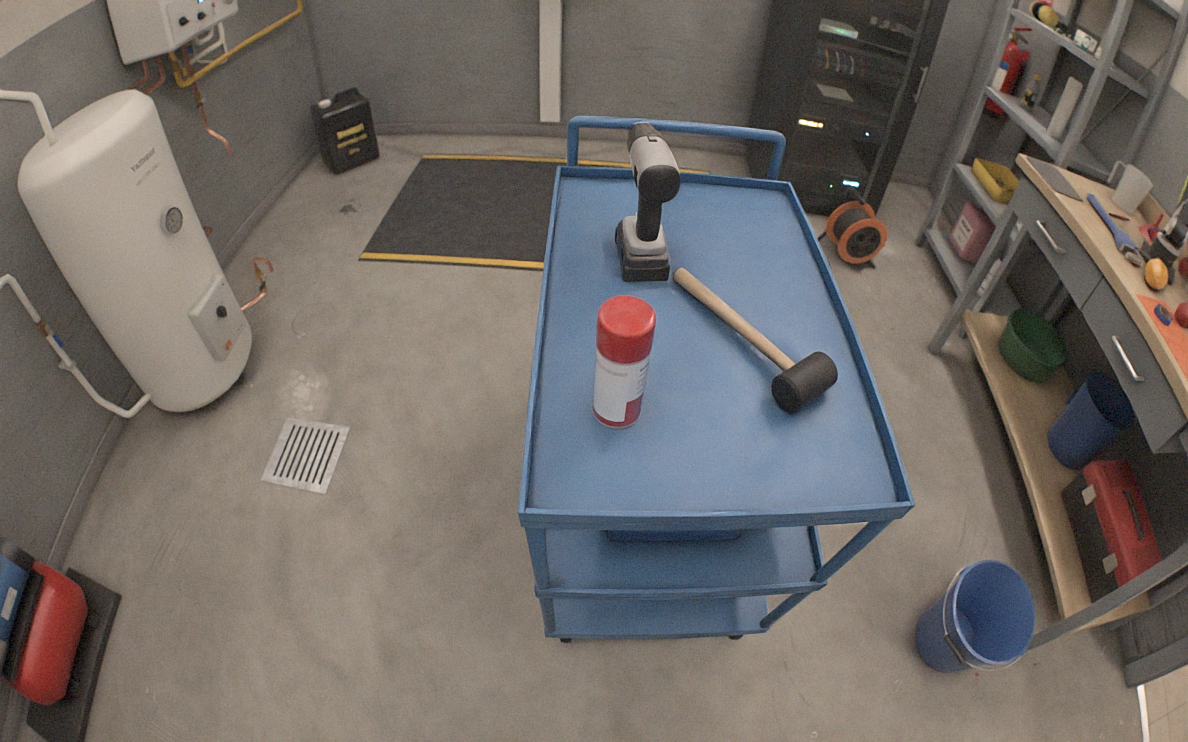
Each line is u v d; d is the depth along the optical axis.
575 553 0.905
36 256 1.034
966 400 1.796
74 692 0.828
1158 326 0.829
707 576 0.885
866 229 2.083
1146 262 1.013
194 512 1.348
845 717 1.098
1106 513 1.057
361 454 1.549
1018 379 1.585
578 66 2.567
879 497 0.655
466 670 1.168
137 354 1.264
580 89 2.665
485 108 2.769
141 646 1.037
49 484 1.112
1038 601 1.260
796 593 0.928
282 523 1.371
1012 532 1.430
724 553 0.914
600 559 0.900
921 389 1.823
